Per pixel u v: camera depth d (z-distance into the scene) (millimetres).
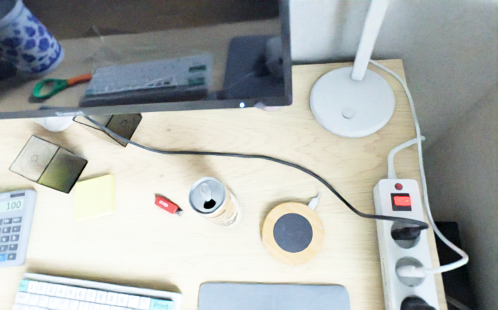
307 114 554
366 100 526
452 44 563
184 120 596
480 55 586
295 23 537
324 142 528
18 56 268
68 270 520
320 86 554
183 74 278
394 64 563
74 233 545
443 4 482
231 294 456
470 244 772
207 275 477
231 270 473
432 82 676
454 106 765
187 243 502
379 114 513
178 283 480
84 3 211
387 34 549
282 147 538
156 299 450
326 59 623
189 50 249
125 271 502
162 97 315
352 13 509
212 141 567
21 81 302
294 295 441
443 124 857
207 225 508
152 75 282
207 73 275
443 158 909
